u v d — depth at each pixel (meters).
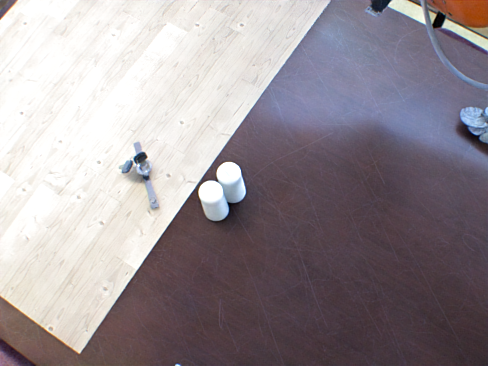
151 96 1.396
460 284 1.244
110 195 1.319
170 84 1.405
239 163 1.339
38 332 1.223
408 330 1.216
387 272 1.255
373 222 1.291
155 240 1.284
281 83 1.402
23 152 1.357
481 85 0.902
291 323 1.225
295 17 1.460
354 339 1.212
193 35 1.448
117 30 1.459
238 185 1.254
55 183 1.330
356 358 1.200
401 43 1.433
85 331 1.223
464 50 1.425
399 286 1.245
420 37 1.438
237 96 1.392
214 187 1.227
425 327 1.217
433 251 1.268
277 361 1.200
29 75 1.423
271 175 1.328
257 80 1.405
